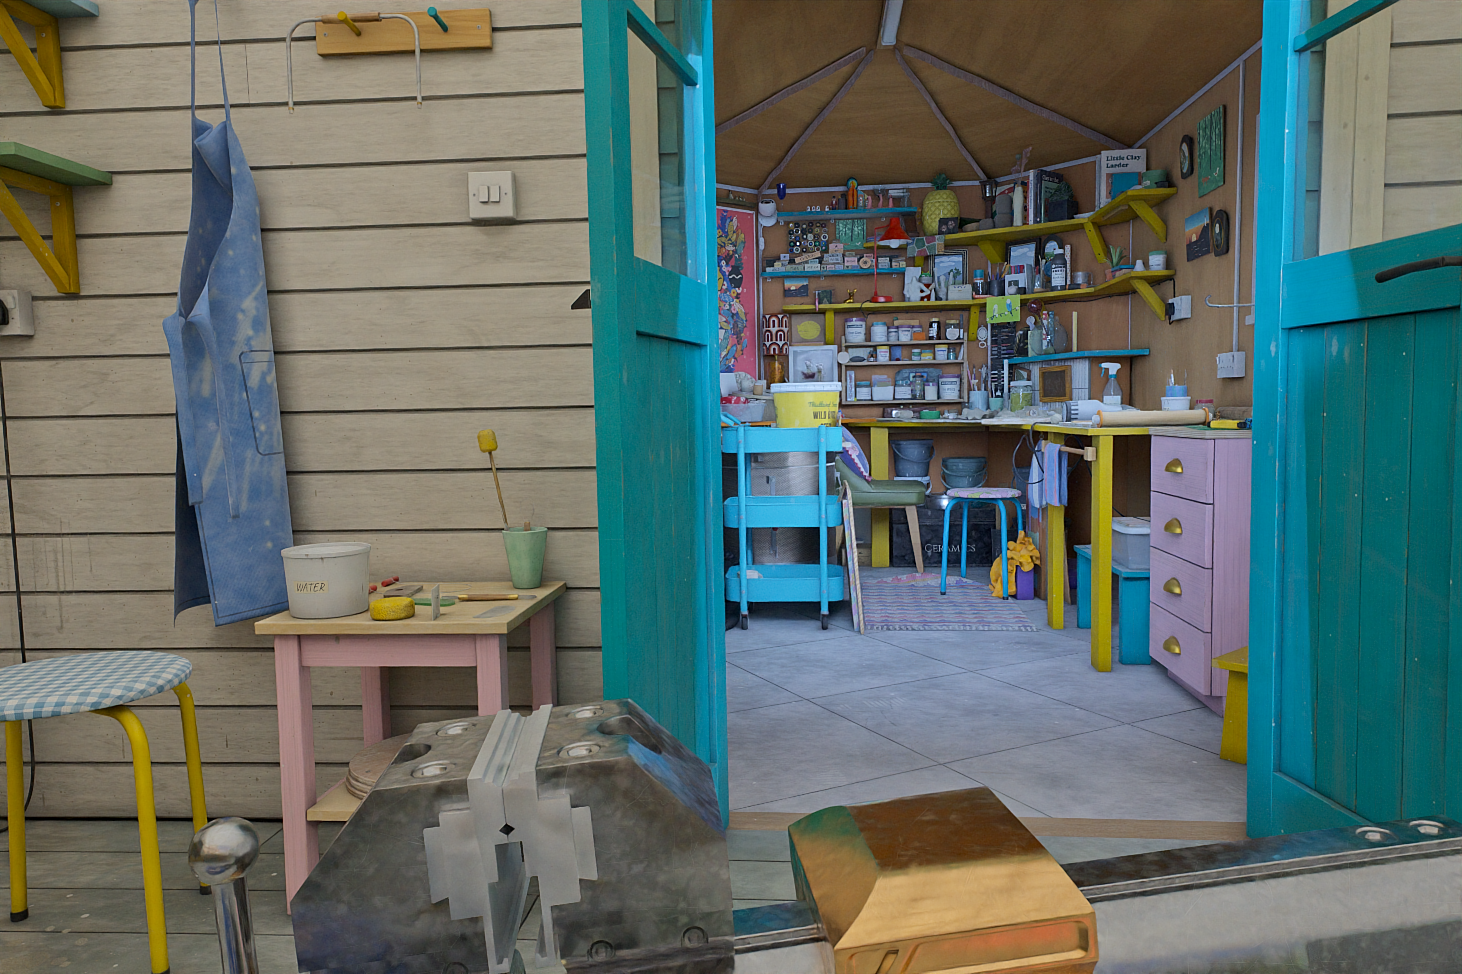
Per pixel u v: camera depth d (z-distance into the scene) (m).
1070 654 3.327
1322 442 1.681
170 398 2.040
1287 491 1.772
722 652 1.941
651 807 0.811
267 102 1.976
